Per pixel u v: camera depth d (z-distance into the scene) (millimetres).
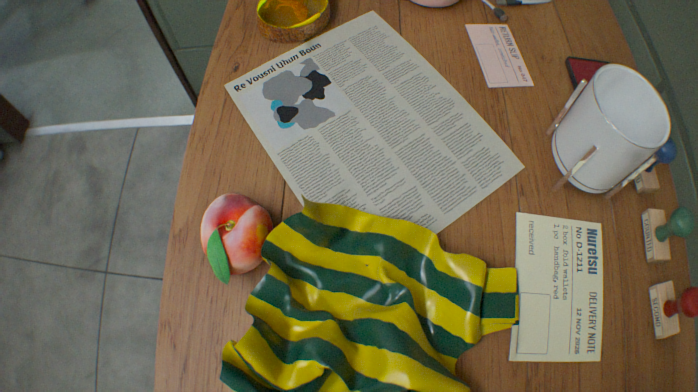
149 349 1153
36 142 1448
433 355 326
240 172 420
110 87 1533
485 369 347
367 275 362
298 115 442
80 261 1255
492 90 456
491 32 489
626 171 329
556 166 420
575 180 377
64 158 1412
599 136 312
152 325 1182
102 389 1094
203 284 378
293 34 469
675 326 331
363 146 428
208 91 459
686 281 367
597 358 343
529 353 349
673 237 388
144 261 1259
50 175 1385
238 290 376
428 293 368
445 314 353
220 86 461
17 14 1847
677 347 340
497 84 457
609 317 359
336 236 380
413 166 419
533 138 433
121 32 1660
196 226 399
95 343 1151
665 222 374
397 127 435
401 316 325
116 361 1133
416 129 434
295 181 414
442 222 397
